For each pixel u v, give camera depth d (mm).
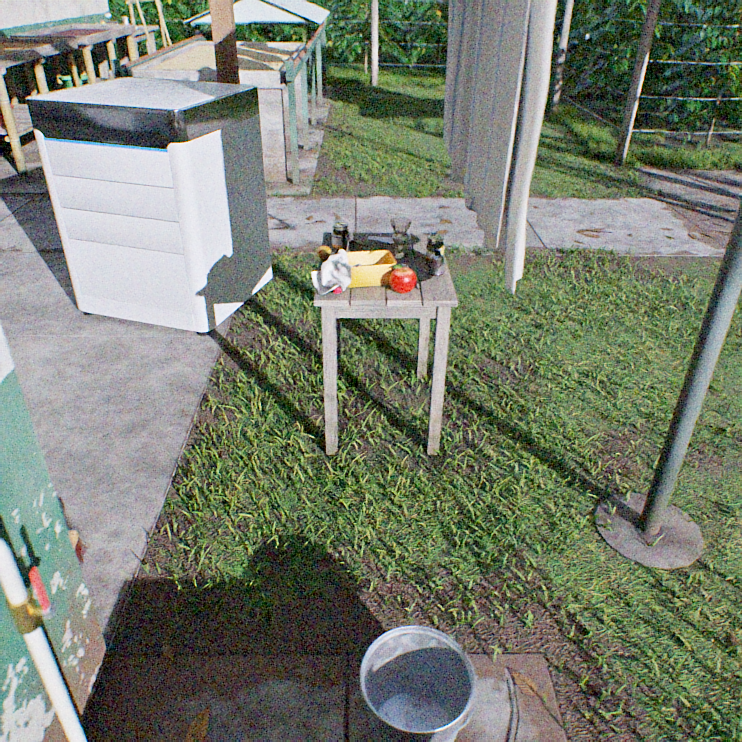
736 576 1846
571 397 2619
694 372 1677
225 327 3095
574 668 1595
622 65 7411
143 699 1513
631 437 2394
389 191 5053
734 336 3078
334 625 1692
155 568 1846
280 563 1867
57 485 2136
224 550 1906
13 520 1168
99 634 1556
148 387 2643
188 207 2686
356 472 2210
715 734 1460
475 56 1788
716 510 2074
